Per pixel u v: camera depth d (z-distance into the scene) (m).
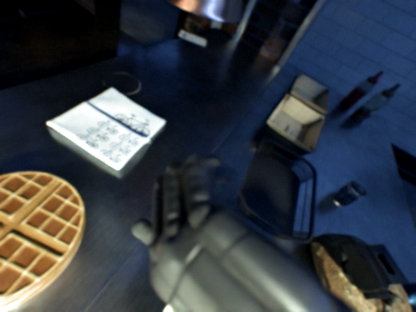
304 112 0.760
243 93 0.787
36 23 2.269
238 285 0.086
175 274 0.099
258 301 0.083
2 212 0.282
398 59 1.174
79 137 0.416
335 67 1.333
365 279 0.316
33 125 0.422
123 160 0.416
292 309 0.077
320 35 1.285
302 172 0.570
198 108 0.636
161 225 0.124
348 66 1.298
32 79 1.746
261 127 0.680
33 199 0.303
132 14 3.236
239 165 0.537
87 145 0.411
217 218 0.090
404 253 0.523
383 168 0.760
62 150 0.408
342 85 1.366
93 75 0.580
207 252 0.092
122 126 0.472
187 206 0.104
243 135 0.622
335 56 1.303
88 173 0.395
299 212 0.500
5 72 1.703
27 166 0.368
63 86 0.517
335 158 0.702
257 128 0.669
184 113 0.600
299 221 0.482
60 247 0.280
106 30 2.649
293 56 1.419
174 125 0.555
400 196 0.678
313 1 0.923
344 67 1.310
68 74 0.550
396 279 0.316
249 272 0.082
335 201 0.560
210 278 0.088
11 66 1.764
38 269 0.258
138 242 0.348
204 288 0.089
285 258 0.085
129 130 0.470
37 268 0.258
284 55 1.054
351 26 1.195
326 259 0.387
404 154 1.362
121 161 0.413
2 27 2.046
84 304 0.278
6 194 0.298
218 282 0.087
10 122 0.411
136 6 3.493
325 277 0.386
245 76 0.888
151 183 0.424
